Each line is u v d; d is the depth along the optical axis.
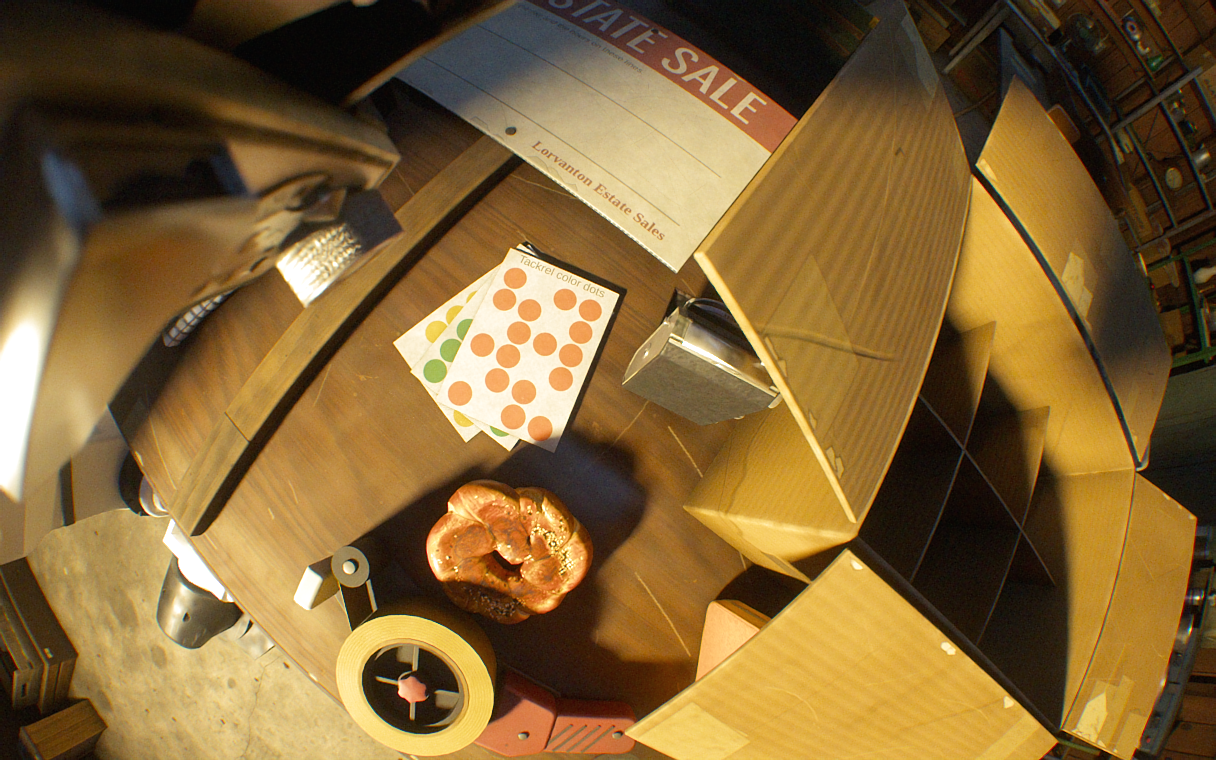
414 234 0.335
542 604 0.288
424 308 0.344
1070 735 0.673
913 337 0.162
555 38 0.398
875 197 0.134
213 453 0.273
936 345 0.358
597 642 0.314
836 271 0.122
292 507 0.296
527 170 0.383
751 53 1.459
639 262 0.381
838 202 0.121
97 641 0.678
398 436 0.322
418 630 0.248
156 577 0.800
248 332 0.314
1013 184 0.214
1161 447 0.922
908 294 0.155
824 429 0.128
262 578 0.279
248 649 0.697
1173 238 1.266
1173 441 0.853
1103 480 0.256
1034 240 0.217
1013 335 0.280
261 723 0.779
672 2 1.470
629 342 0.365
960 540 0.314
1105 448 0.247
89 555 0.742
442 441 0.327
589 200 0.360
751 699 0.162
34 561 0.647
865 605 0.149
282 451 0.303
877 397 0.146
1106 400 0.224
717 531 0.331
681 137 0.391
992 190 0.534
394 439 0.321
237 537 0.281
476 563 0.281
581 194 0.360
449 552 0.279
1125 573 0.185
